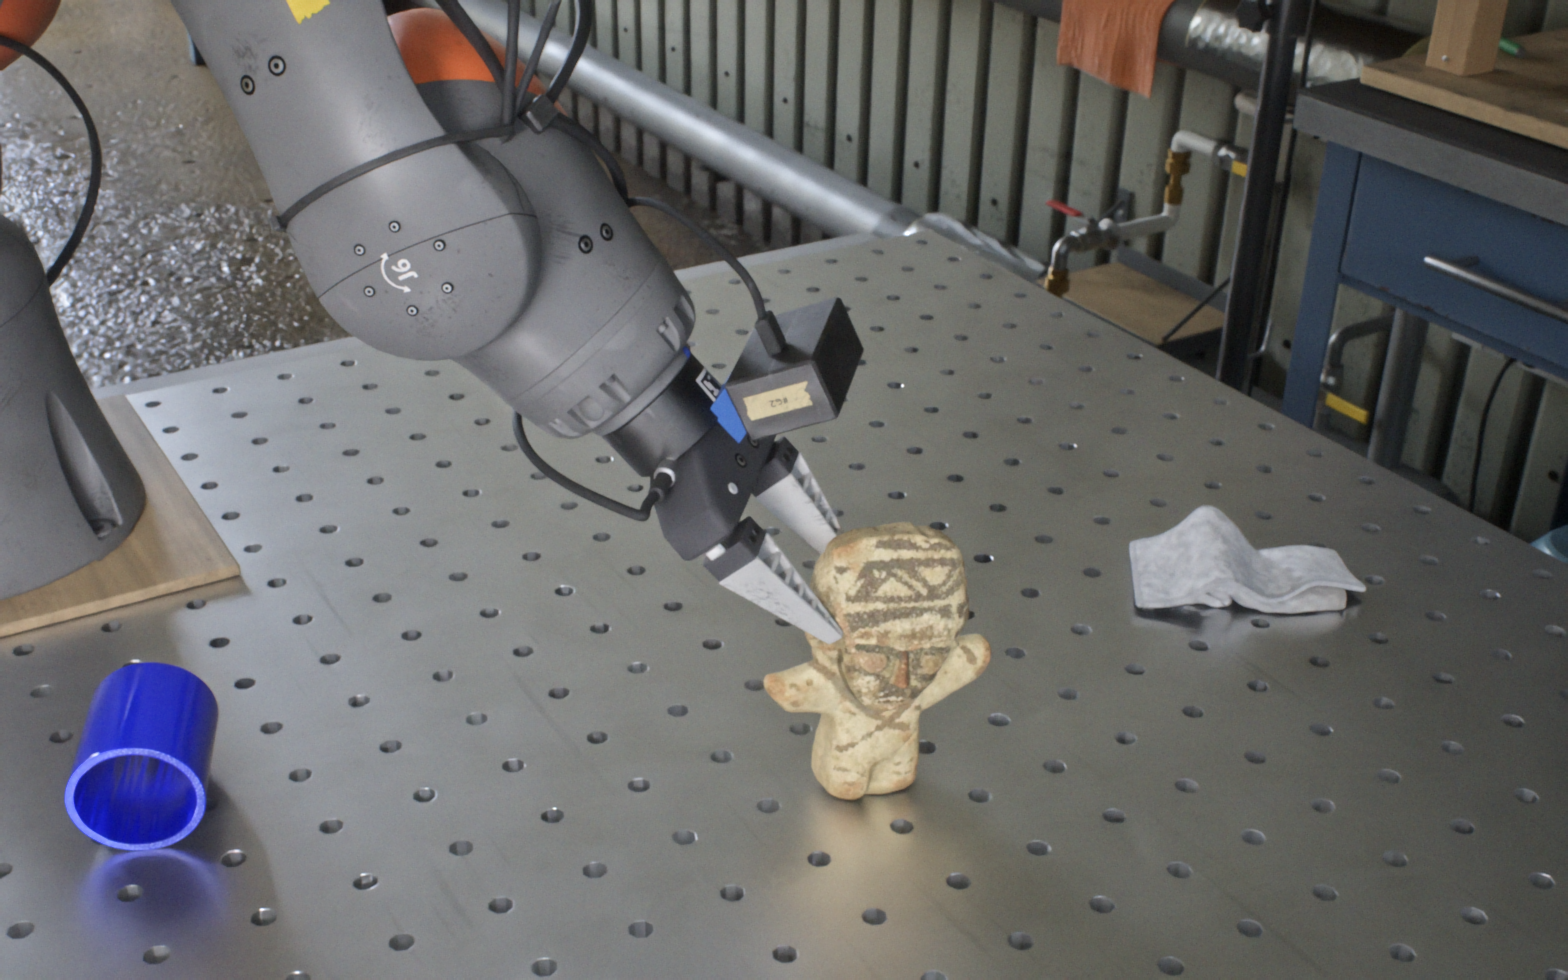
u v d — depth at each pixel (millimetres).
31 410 1105
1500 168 1529
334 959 849
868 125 3416
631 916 878
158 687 933
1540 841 941
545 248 785
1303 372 1819
